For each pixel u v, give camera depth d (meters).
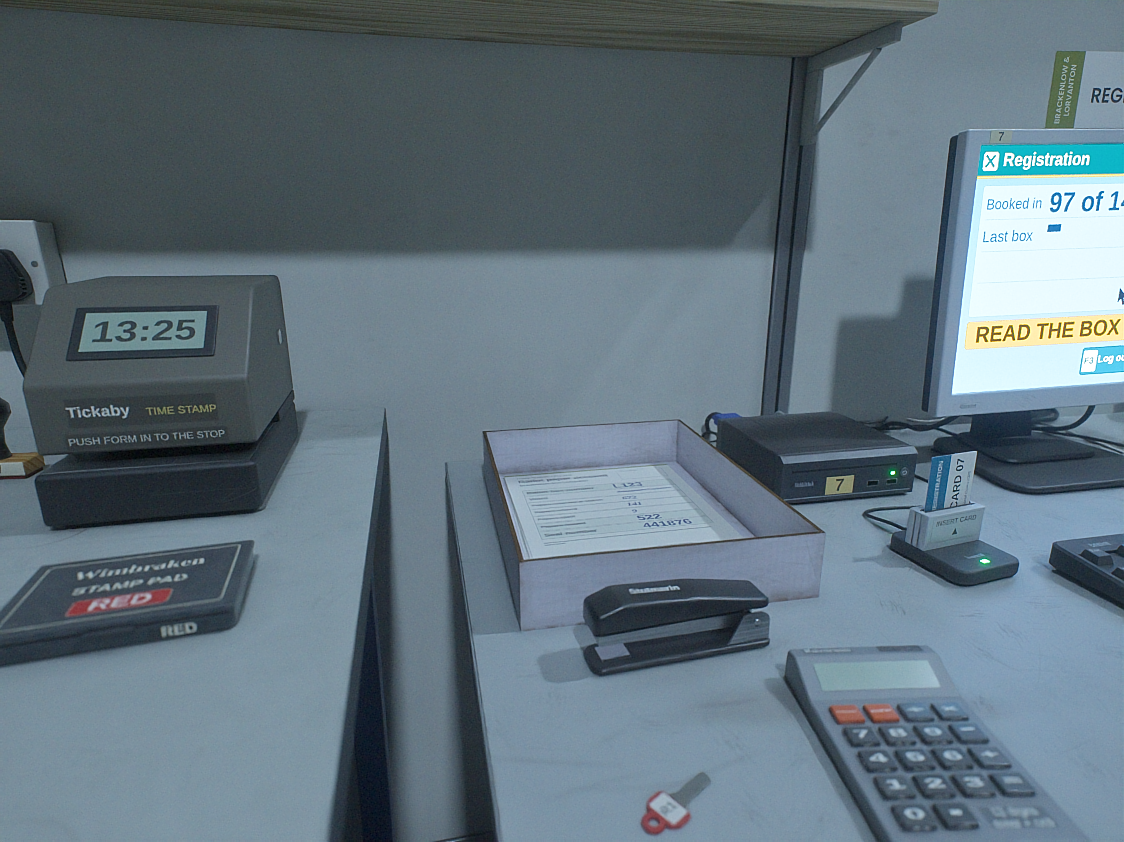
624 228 0.897
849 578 0.614
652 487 0.800
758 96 0.887
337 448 0.711
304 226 0.813
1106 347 0.837
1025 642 0.525
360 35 0.772
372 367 0.876
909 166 0.960
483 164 0.837
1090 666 0.498
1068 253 0.797
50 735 0.322
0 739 0.320
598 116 0.851
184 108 0.756
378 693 0.903
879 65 0.911
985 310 0.791
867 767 0.386
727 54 0.864
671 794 0.383
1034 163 0.762
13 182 0.742
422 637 1.000
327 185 0.806
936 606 0.571
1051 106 0.749
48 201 0.753
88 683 0.356
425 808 1.084
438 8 0.670
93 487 0.519
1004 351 0.808
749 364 0.992
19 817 0.279
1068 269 0.802
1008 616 0.558
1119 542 0.630
